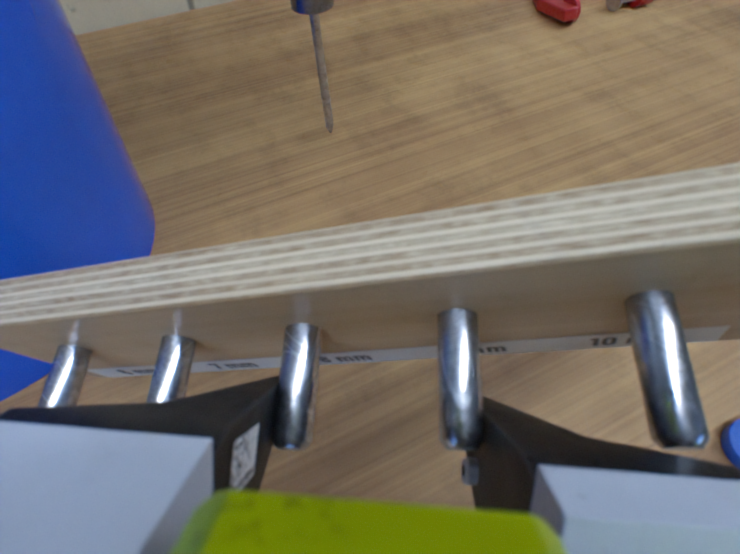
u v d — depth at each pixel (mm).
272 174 332
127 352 156
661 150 338
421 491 200
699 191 85
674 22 461
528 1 499
